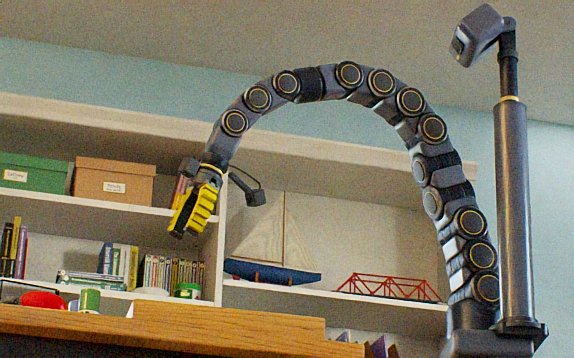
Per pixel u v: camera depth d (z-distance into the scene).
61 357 1.692
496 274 2.160
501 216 2.121
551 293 4.697
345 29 4.406
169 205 4.264
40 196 4.016
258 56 4.585
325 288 4.450
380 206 4.618
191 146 4.248
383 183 4.460
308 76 2.186
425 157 2.223
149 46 4.546
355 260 4.517
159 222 4.149
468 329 2.043
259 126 4.640
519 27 4.362
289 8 4.298
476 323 2.120
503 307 2.065
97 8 4.334
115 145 4.258
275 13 4.329
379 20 4.348
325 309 4.246
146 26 4.427
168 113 4.567
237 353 1.736
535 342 2.057
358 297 4.165
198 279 4.212
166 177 4.449
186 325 1.710
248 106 2.139
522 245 2.092
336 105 4.751
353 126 4.738
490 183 4.798
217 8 4.312
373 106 2.263
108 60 4.582
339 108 4.750
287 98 2.169
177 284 4.072
